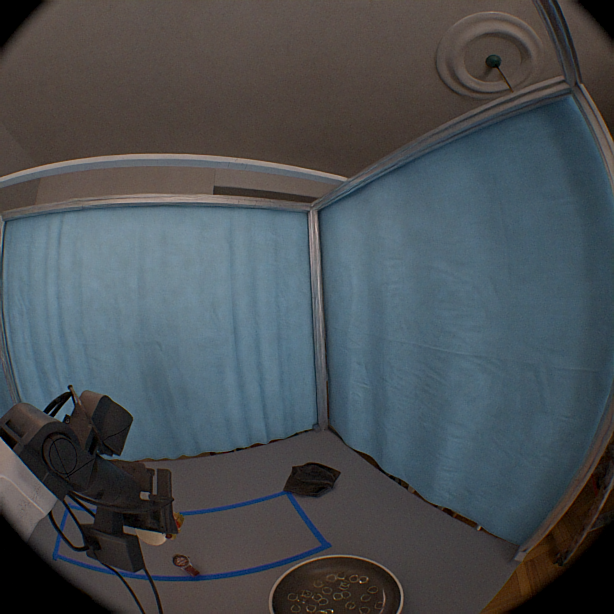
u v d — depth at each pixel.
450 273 0.415
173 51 0.560
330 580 0.183
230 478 0.539
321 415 0.839
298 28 0.577
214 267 0.721
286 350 0.830
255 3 0.416
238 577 0.178
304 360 0.862
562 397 0.185
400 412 0.535
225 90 0.925
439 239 0.434
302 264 0.874
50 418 0.076
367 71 0.844
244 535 0.316
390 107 1.128
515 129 0.241
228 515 0.379
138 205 0.581
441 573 0.135
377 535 0.307
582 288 0.179
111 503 0.096
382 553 0.246
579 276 0.183
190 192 1.534
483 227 0.349
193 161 0.462
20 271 0.351
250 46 0.654
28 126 0.408
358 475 0.555
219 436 0.680
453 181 0.390
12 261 0.322
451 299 0.414
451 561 0.159
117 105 0.745
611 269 0.129
